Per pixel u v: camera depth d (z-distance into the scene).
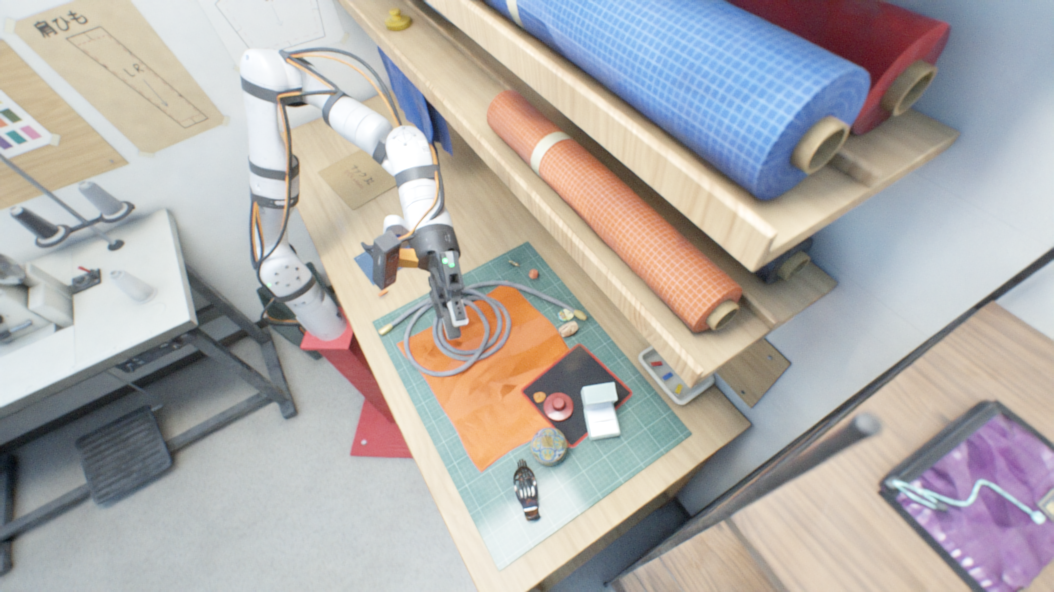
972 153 0.390
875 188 0.360
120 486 1.667
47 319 1.295
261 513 1.690
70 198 1.400
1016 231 0.391
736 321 0.545
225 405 1.946
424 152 0.756
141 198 1.503
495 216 1.277
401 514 1.658
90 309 1.328
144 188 1.487
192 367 2.062
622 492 0.855
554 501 0.851
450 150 1.180
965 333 0.389
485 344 1.025
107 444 1.711
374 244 0.645
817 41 0.359
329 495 1.711
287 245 1.082
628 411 0.939
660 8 0.344
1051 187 0.358
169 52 1.285
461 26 0.571
